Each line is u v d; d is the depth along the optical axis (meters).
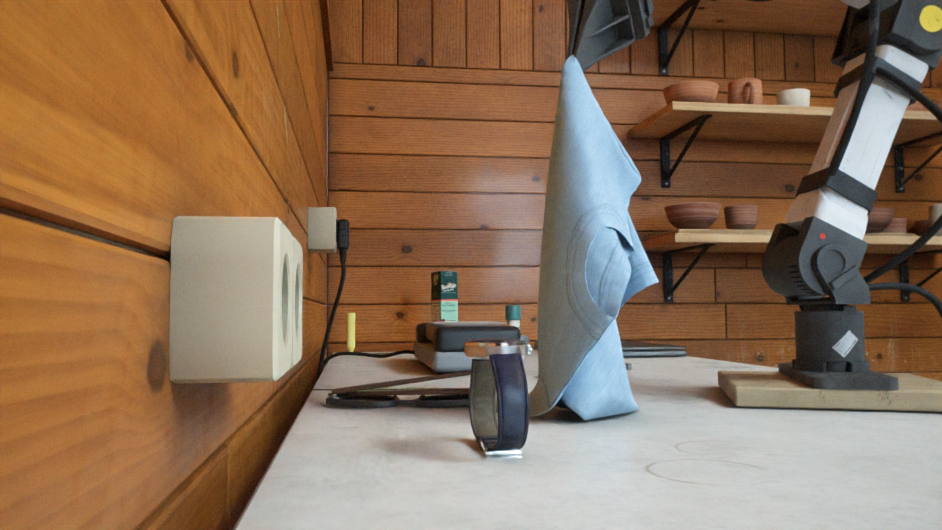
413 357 1.443
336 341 1.802
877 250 1.911
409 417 0.615
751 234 1.684
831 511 0.322
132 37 0.232
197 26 0.329
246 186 0.477
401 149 1.853
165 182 0.274
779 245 0.753
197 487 0.333
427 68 1.875
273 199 0.633
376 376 1.016
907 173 2.051
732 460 0.434
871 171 0.733
